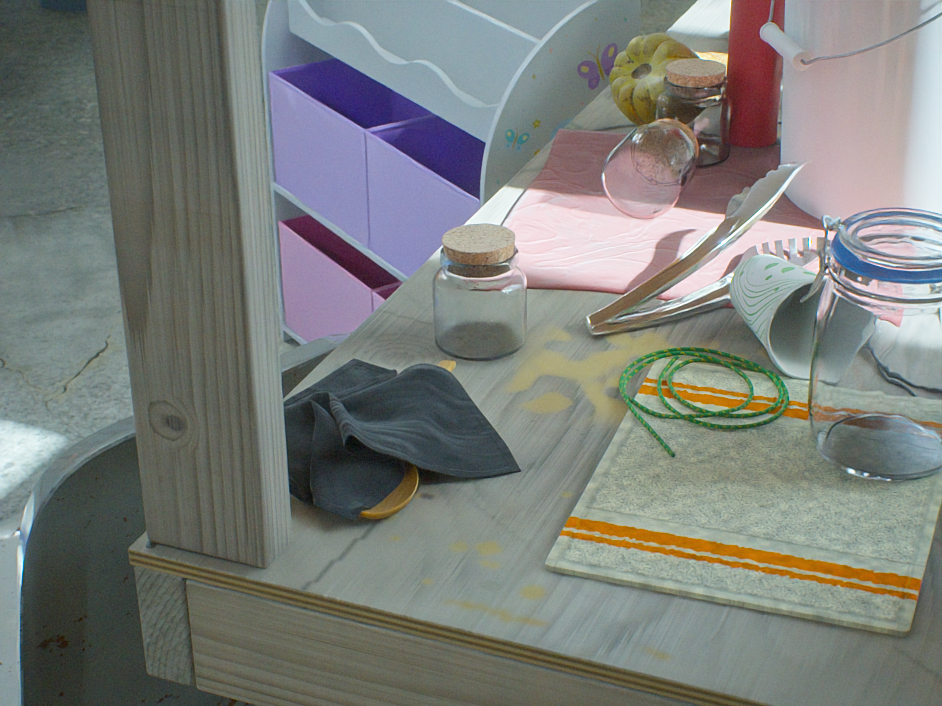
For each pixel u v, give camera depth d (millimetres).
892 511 1206
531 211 1655
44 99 4866
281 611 1158
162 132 1043
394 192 3050
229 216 1051
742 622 1109
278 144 3405
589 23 2766
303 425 1259
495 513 1220
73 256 3986
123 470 1622
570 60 2775
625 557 1164
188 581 1181
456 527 1205
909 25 1494
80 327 3685
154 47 1020
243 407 1110
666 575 1146
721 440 1290
